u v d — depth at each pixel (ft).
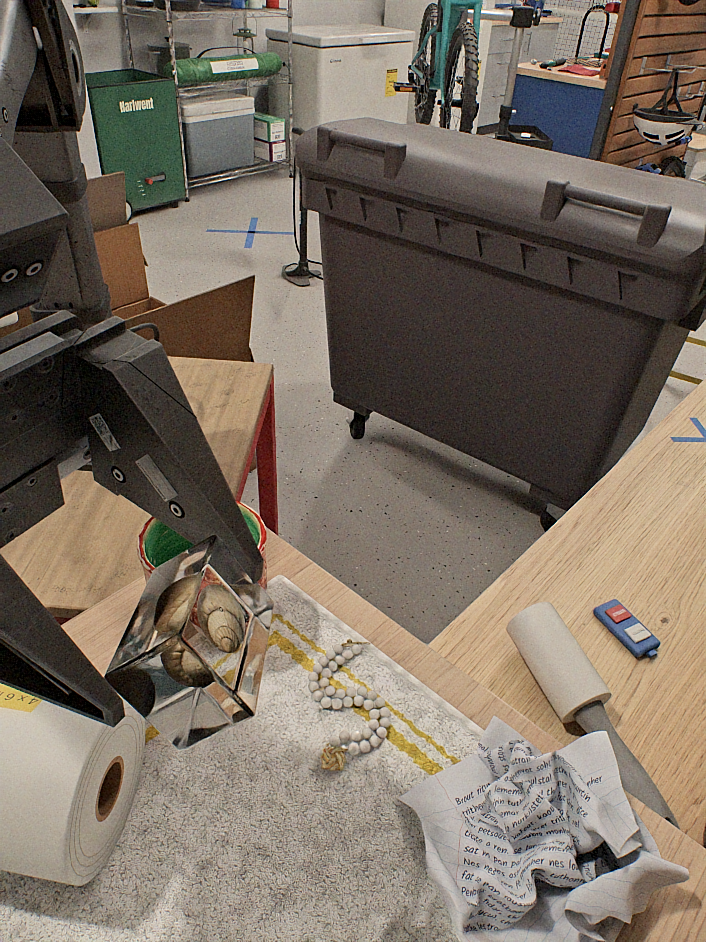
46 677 0.696
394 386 6.301
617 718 2.070
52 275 1.878
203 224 12.561
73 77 1.583
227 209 13.304
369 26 15.562
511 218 4.571
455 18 8.149
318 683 1.533
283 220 12.953
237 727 1.440
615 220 4.221
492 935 1.147
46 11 1.411
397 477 6.938
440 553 6.108
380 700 1.480
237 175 15.197
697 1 9.316
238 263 11.168
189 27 13.519
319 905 1.181
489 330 5.314
